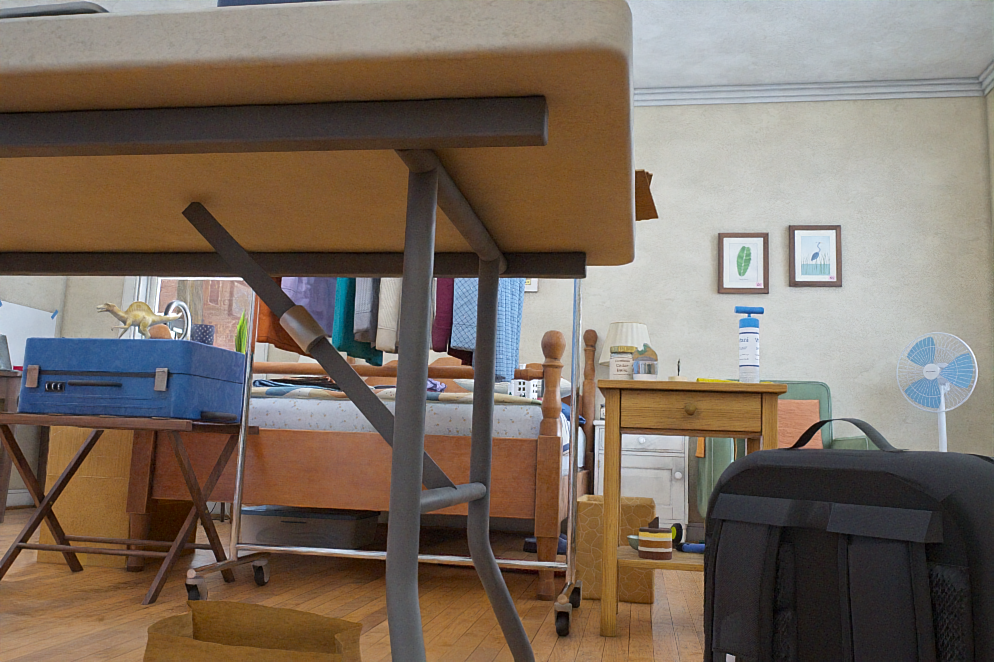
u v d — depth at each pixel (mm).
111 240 1078
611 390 2151
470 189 807
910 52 4256
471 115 592
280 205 888
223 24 564
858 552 666
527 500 2600
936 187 4498
